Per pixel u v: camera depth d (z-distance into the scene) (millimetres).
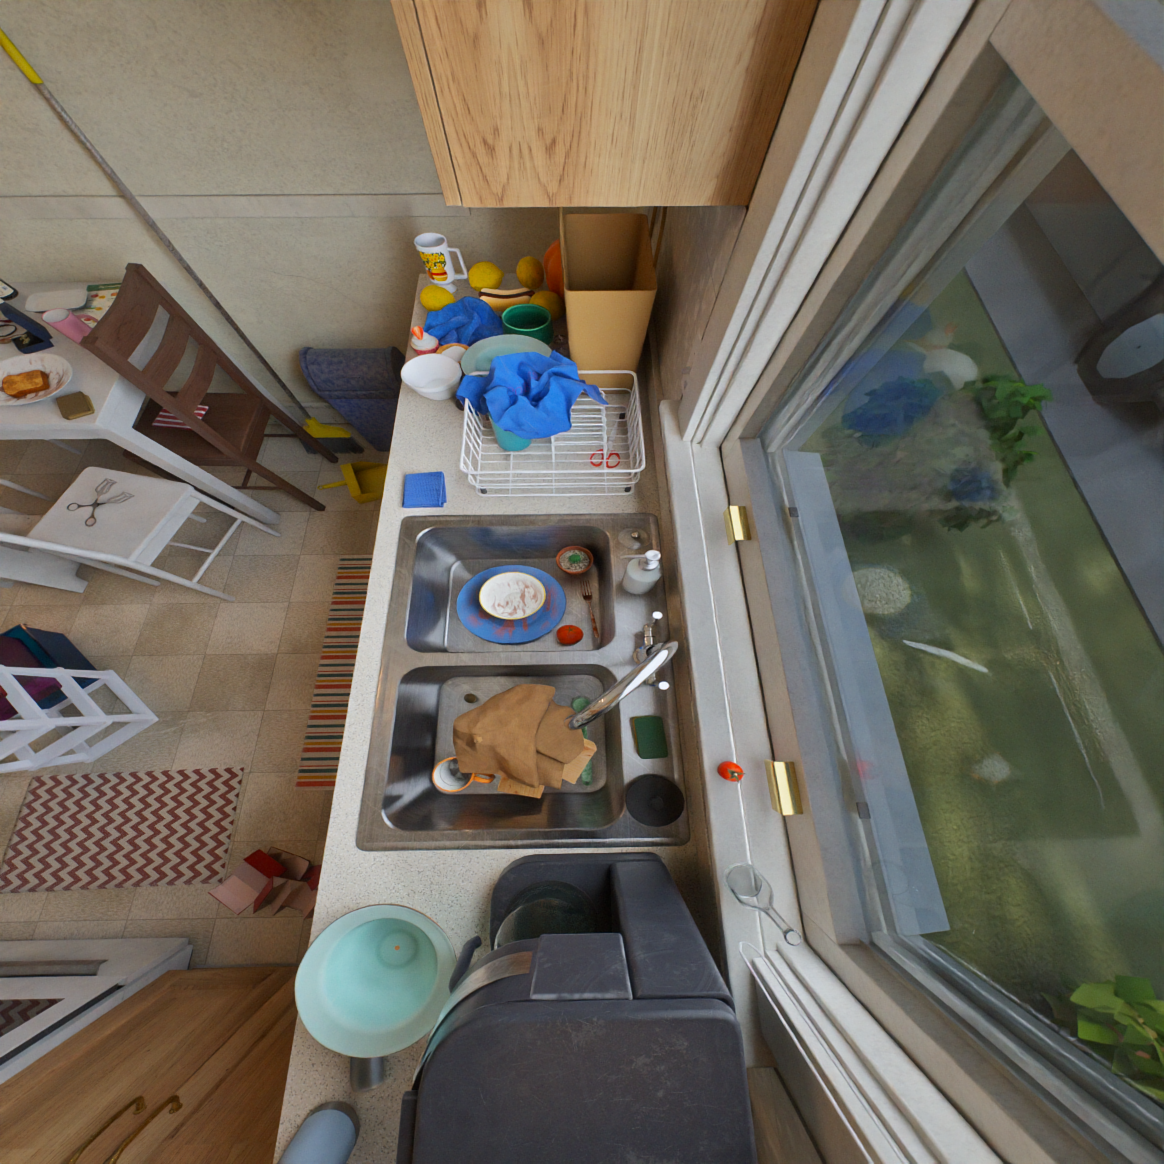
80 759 1493
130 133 1011
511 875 605
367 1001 562
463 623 956
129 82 927
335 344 1629
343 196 1137
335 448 1998
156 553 1407
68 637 1696
